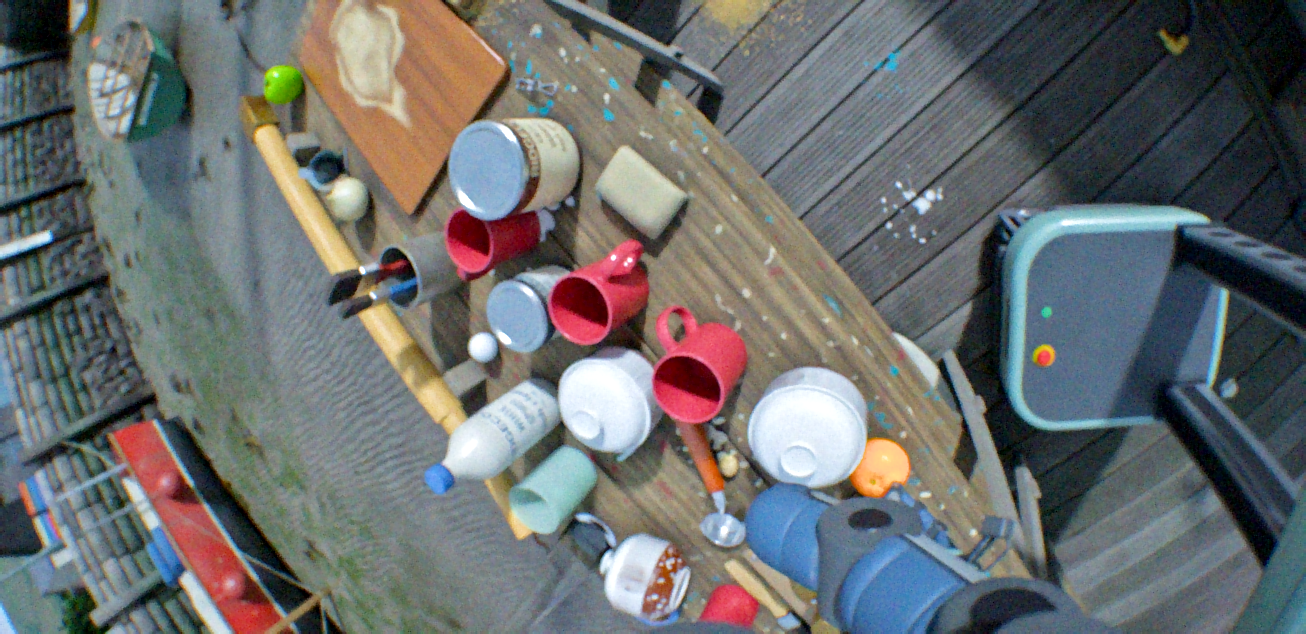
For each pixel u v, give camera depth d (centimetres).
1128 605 111.6
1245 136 67.8
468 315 77.9
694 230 58.2
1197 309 69.8
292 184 77.4
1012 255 91.2
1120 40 79.5
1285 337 71.7
